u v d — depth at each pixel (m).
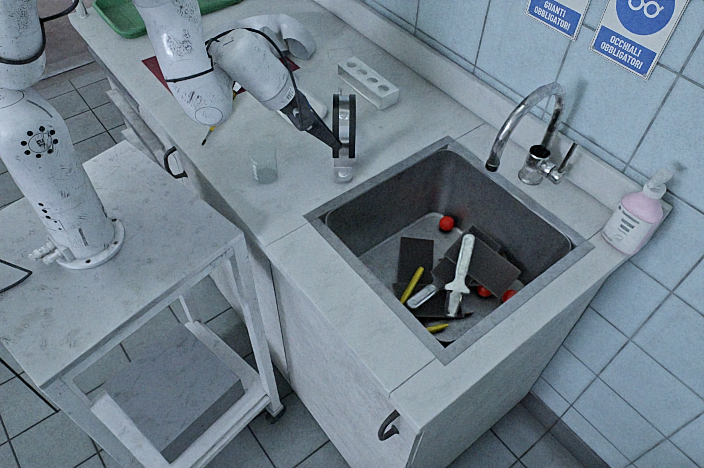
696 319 1.070
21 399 1.733
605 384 1.387
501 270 1.149
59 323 0.864
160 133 1.441
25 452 1.631
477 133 1.227
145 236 0.979
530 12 1.033
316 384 1.380
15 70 0.677
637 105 0.954
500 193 1.135
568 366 1.475
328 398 1.347
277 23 1.400
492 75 1.193
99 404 1.506
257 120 1.240
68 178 0.812
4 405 1.720
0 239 0.968
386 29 1.382
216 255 0.965
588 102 1.031
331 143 1.053
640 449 1.399
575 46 0.996
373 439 1.186
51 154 0.763
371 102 1.288
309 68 1.372
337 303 0.937
